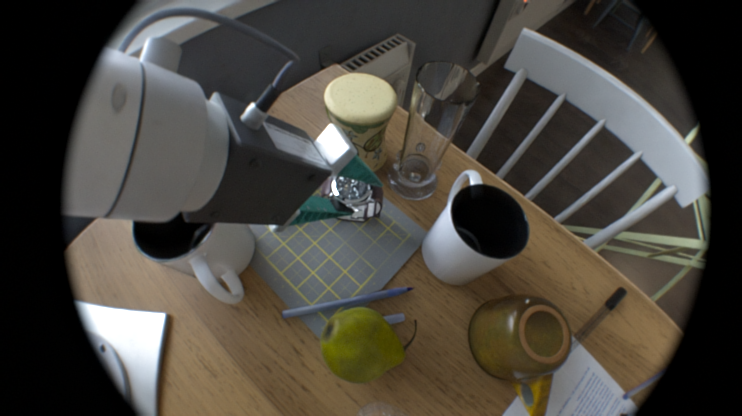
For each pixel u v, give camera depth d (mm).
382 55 718
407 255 339
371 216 335
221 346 272
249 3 411
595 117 454
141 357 246
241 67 514
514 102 1639
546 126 1577
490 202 302
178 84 112
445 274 310
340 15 613
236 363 266
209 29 392
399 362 266
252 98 586
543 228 382
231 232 260
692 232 1367
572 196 1359
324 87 460
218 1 392
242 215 176
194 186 126
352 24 662
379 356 239
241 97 562
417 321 307
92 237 301
